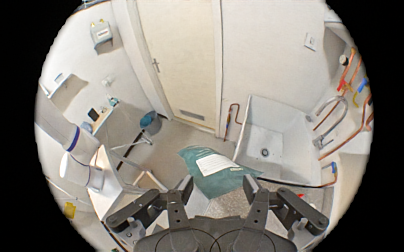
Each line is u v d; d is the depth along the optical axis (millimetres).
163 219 726
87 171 242
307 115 492
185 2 373
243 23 353
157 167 1192
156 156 1300
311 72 328
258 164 636
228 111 896
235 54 532
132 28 534
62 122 119
